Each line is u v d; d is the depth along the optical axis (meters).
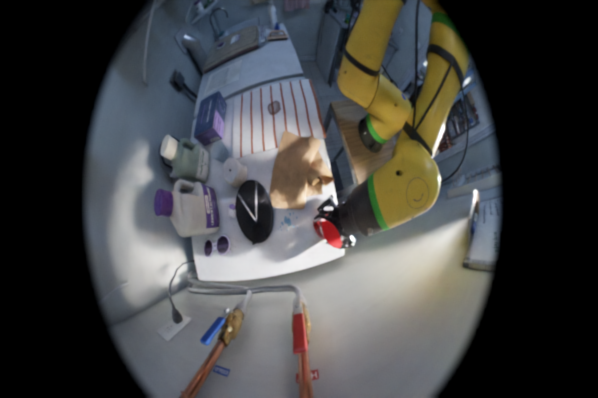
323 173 0.378
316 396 0.064
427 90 0.102
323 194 0.438
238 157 0.453
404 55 0.670
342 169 1.452
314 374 0.097
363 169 0.470
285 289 0.307
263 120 0.467
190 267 0.475
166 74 0.276
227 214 0.435
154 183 0.308
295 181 0.400
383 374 0.052
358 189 0.239
